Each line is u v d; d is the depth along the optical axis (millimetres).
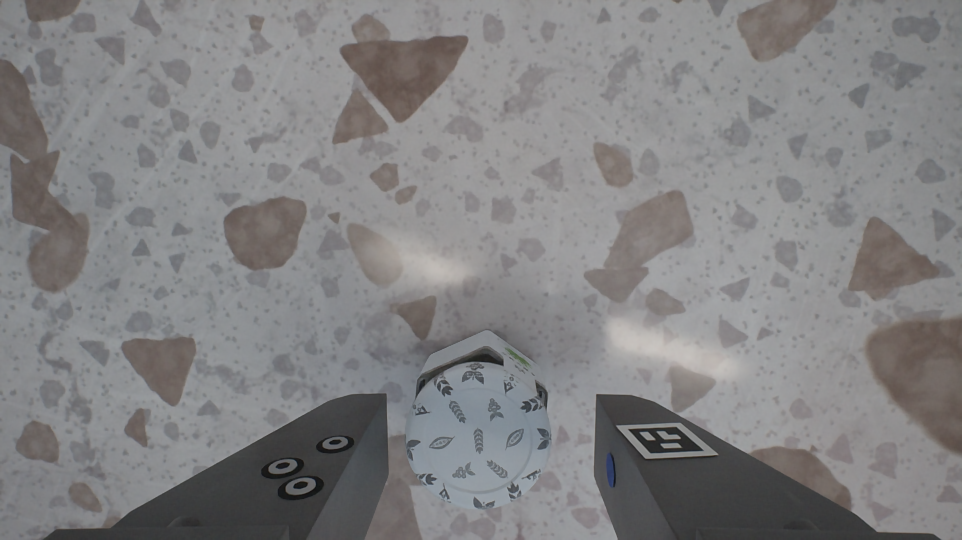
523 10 192
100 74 196
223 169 199
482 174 198
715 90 194
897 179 196
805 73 193
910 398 203
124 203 201
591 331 202
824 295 200
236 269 202
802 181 196
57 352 206
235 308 204
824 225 198
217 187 200
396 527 210
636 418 130
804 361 202
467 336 203
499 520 210
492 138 197
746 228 198
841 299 200
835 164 196
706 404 204
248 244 201
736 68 193
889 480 206
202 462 209
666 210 198
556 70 194
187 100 197
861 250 198
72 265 203
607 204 198
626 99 195
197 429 208
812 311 201
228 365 206
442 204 199
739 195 197
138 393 207
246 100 197
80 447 209
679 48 193
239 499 94
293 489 96
